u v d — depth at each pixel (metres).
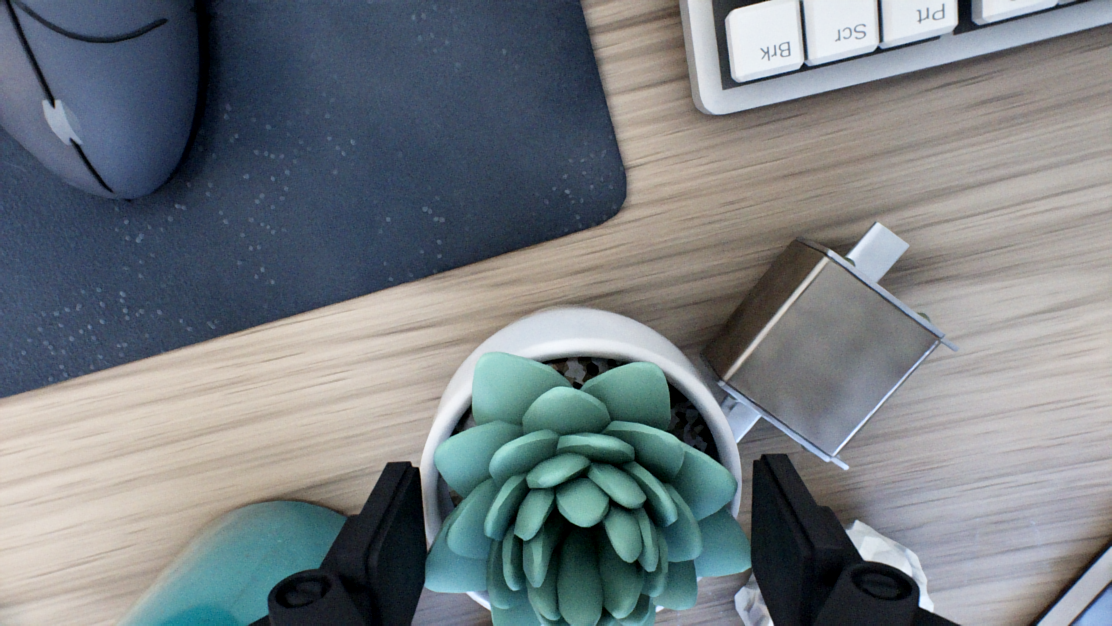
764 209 0.235
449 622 0.272
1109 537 0.266
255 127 0.224
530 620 0.181
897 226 0.238
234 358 0.245
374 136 0.225
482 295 0.241
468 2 0.216
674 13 0.220
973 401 0.253
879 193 0.235
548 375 0.173
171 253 0.233
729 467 0.185
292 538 0.235
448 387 0.197
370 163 0.227
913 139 0.231
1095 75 0.228
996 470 0.259
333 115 0.223
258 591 0.209
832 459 0.236
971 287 0.243
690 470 0.174
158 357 0.245
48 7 0.182
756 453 0.257
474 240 0.233
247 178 0.228
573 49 0.220
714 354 0.234
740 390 0.219
